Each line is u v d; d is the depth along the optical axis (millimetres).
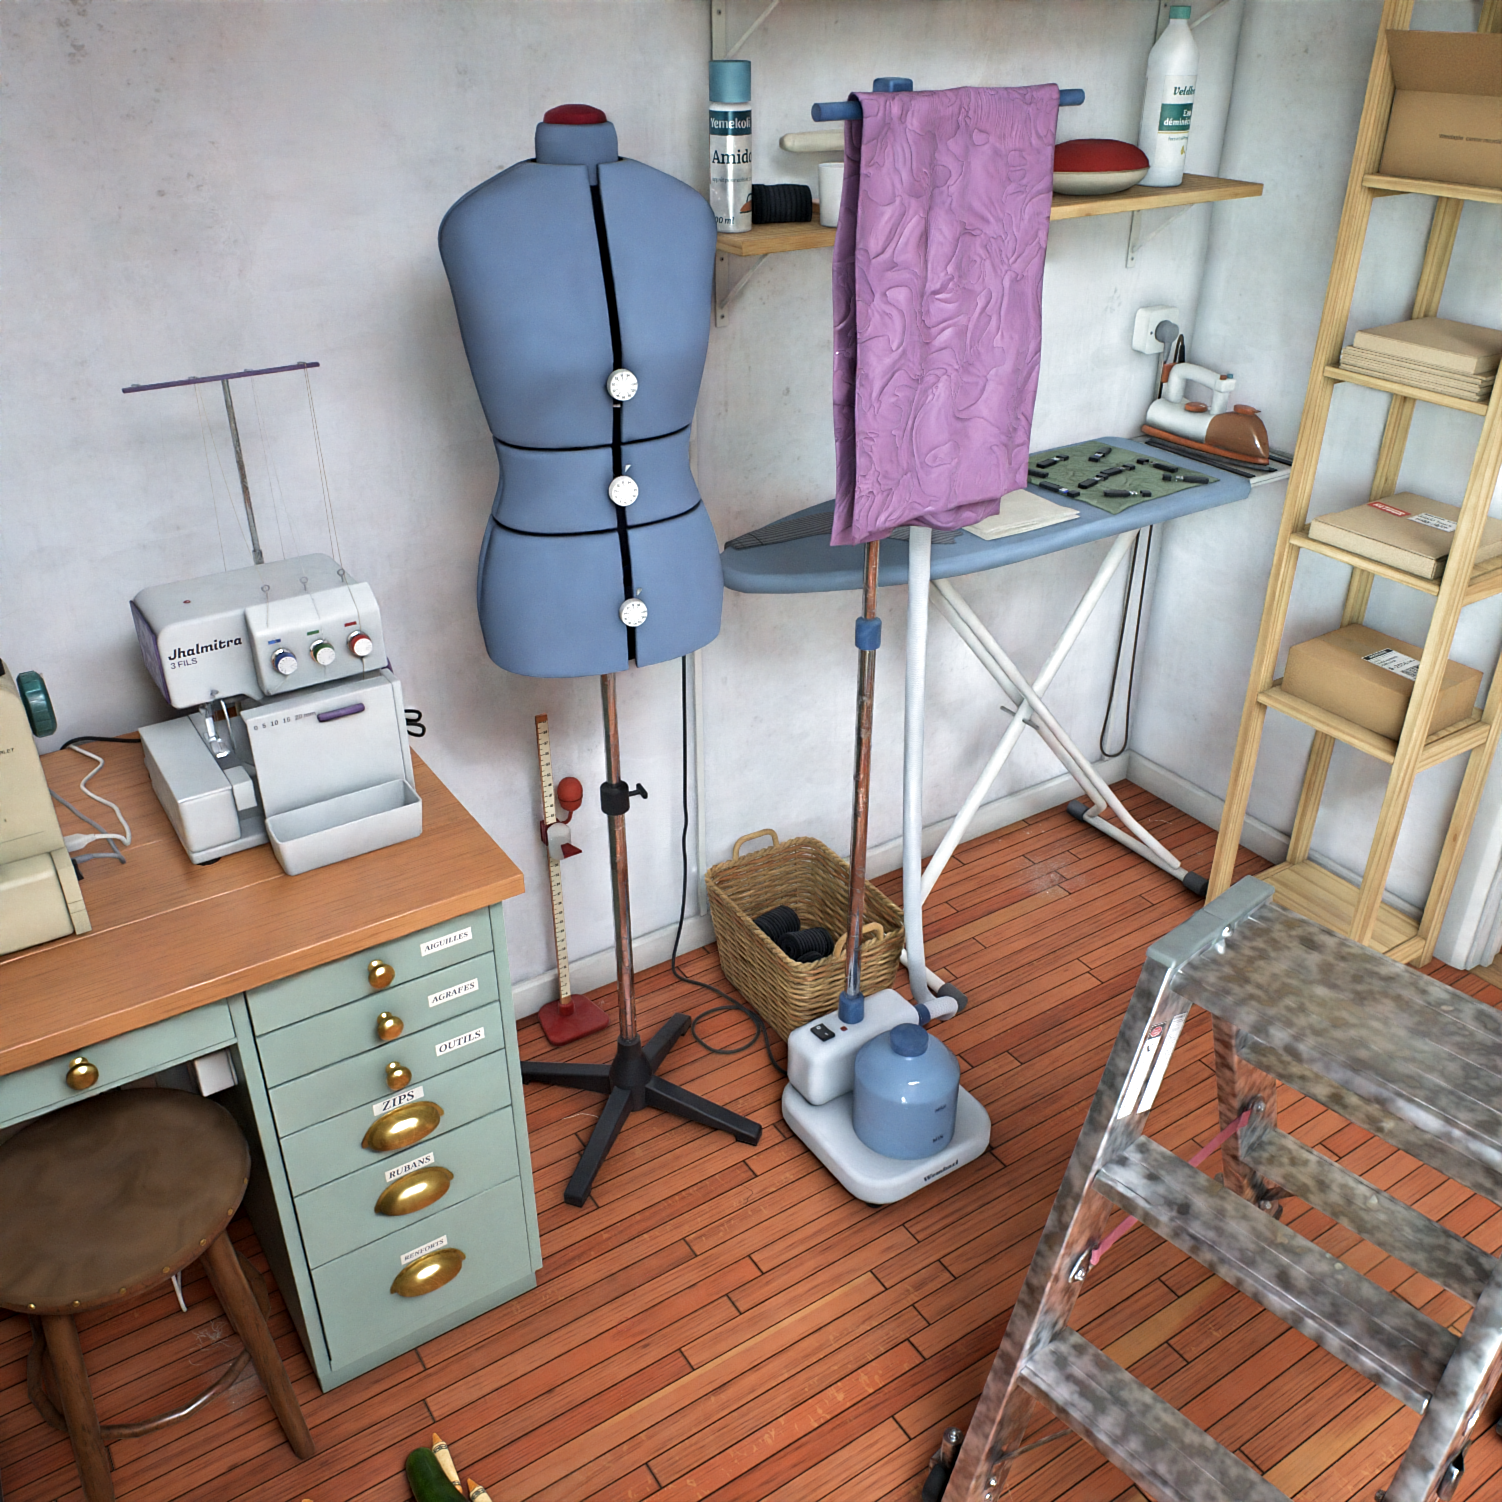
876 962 2362
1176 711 3047
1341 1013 1352
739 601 2377
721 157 1876
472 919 1600
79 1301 1421
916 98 1432
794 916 2559
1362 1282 1343
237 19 1602
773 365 2214
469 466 1995
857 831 2035
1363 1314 1311
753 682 2472
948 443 1652
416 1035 1625
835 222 1958
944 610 2369
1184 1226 1404
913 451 1635
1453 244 2215
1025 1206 2103
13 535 1698
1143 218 2529
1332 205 2413
